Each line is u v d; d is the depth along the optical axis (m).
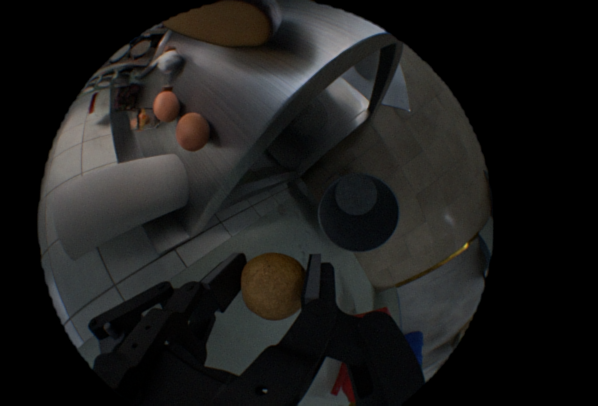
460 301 0.440
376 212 0.717
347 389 0.247
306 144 0.699
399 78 0.356
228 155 0.173
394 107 0.492
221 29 0.059
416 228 0.679
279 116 0.130
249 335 0.292
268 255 0.086
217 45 0.096
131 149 0.285
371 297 0.874
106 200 0.123
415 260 0.733
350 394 0.224
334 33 0.052
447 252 0.553
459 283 0.474
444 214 0.525
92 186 0.105
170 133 0.215
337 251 0.810
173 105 0.158
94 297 0.128
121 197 0.142
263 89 0.118
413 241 0.713
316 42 0.068
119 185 0.138
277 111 0.123
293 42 0.077
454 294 0.511
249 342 0.282
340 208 0.915
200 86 0.147
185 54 0.128
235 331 0.280
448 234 0.529
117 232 0.154
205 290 0.068
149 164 0.180
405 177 0.629
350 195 0.857
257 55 0.099
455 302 0.492
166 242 0.266
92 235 0.112
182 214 0.287
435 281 0.649
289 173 0.722
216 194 0.213
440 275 0.614
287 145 0.750
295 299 0.070
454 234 0.493
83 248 0.102
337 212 0.845
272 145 0.791
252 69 0.110
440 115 0.305
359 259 0.979
